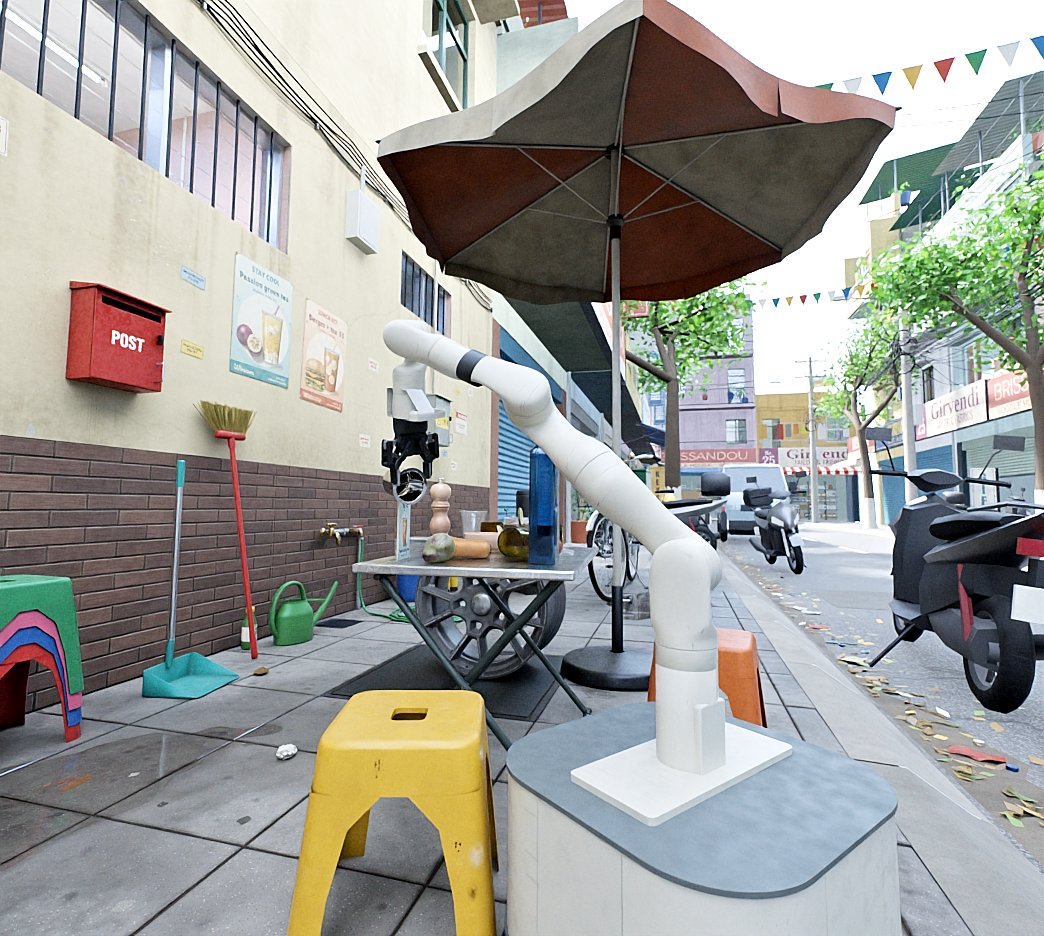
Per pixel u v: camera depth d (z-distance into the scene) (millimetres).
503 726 1733
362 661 2435
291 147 3088
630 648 2420
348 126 3633
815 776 807
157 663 2261
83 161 2002
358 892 985
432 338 1113
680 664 809
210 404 2459
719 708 817
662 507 918
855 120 1946
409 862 1067
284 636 2682
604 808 715
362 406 3770
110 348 1964
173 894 979
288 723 1735
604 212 2832
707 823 683
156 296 2273
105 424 2064
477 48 6067
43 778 1387
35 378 1843
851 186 2126
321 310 3334
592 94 1927
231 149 3465
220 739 1616
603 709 1884
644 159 2481
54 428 1897
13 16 2793
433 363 1111
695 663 804
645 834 659
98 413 2040
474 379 1053
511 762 841
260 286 2842
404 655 2539
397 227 4267
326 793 818
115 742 1593
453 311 5334
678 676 809
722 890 566
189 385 2423
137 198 2199
